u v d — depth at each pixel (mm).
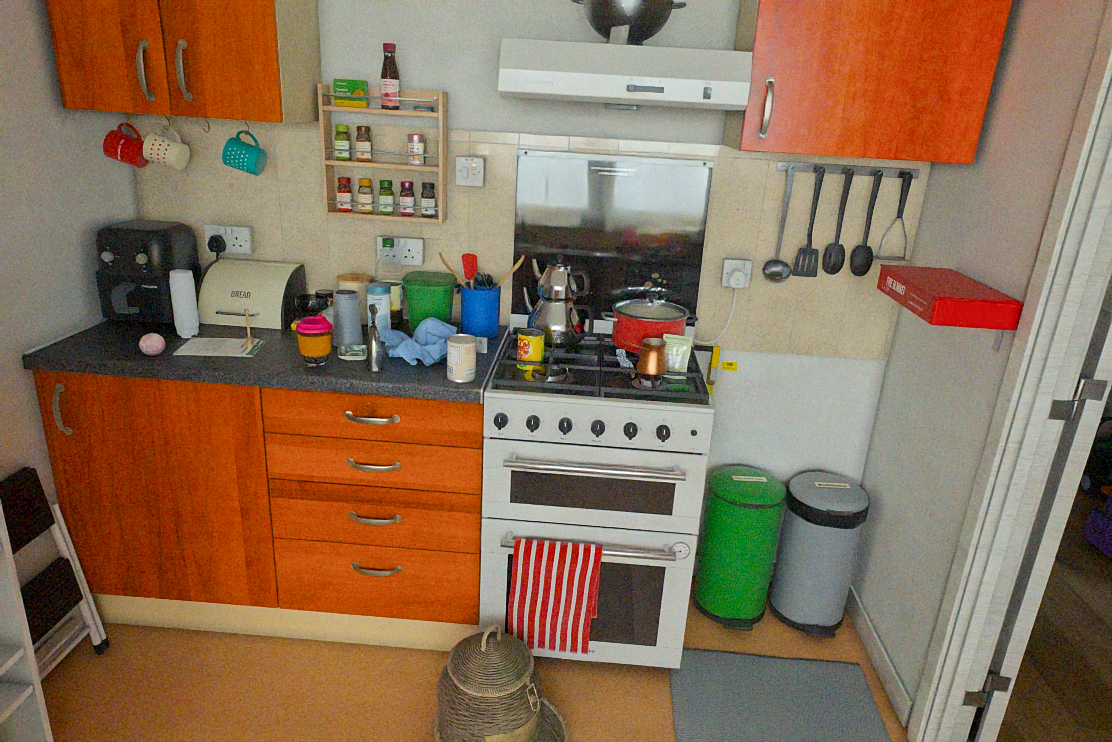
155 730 1988
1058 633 2582
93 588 2254
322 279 2481
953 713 1983
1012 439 1729
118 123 2308
